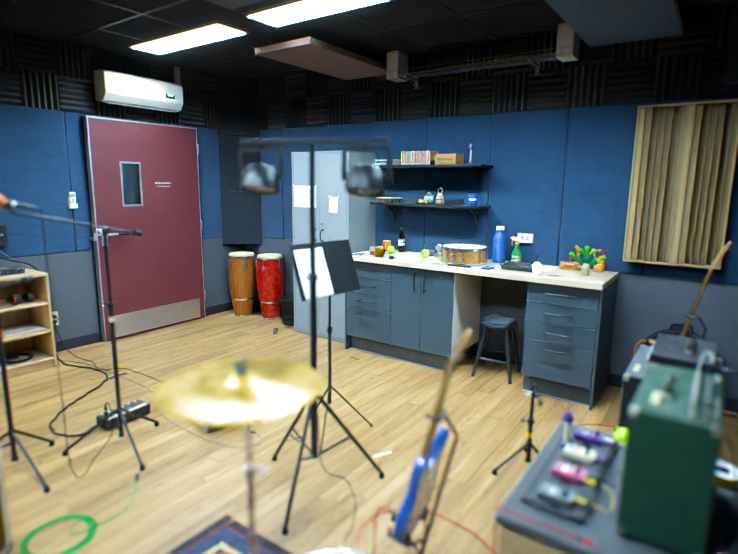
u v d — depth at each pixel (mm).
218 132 5725
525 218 4168
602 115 3732
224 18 3640
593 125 3776
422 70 4523
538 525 1741
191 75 5389
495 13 3463
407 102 4674
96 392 3705
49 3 3370
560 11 2964
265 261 5567
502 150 4202
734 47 3206
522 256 4227
